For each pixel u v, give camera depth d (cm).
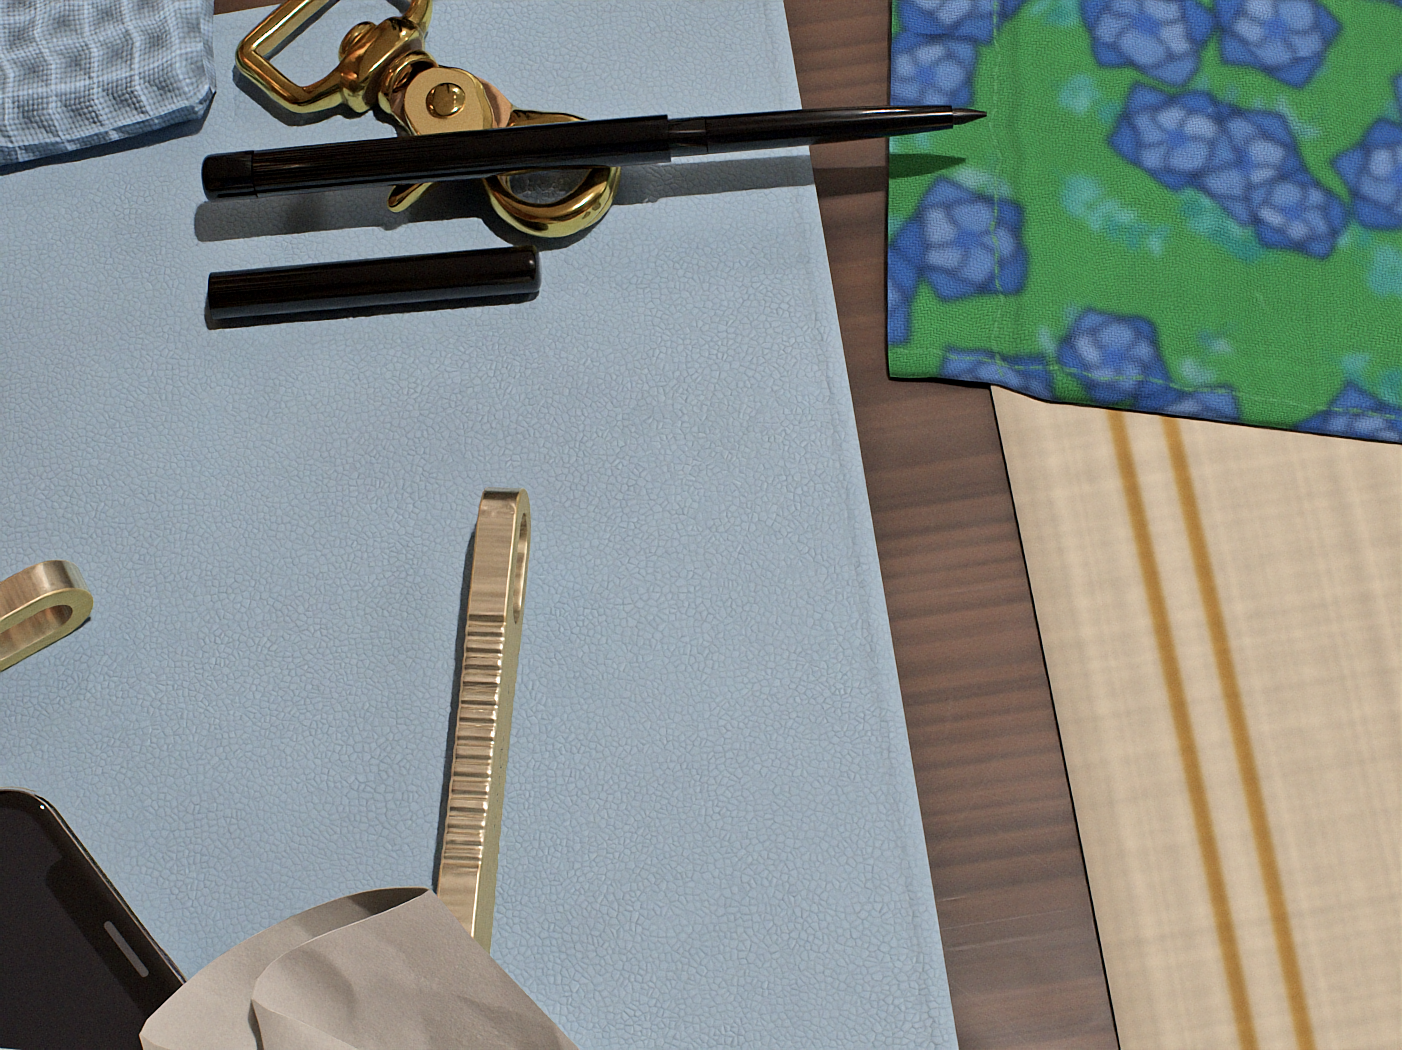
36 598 43.8
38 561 45.8
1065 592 44.6
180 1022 38.8
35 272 48.0
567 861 43.1
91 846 43.7
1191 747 43.5
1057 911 42.7
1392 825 42.8
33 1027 39.3
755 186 47.6
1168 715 43.7
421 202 48.0
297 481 46.0
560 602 44.8
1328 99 47.7
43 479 46.4
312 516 45.8
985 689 44.2
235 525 45.8
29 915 39.9
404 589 45.1
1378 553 44.6
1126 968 42.1
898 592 45.0
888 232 47.3
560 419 46.1
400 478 45.9
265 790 43.9
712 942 42.5
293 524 45.7
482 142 46.3
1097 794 43.3
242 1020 38.9
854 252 47.5
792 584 44.7
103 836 43.8
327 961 38.1
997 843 43.2
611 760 43.7
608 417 46.1
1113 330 46.2
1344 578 44.4
